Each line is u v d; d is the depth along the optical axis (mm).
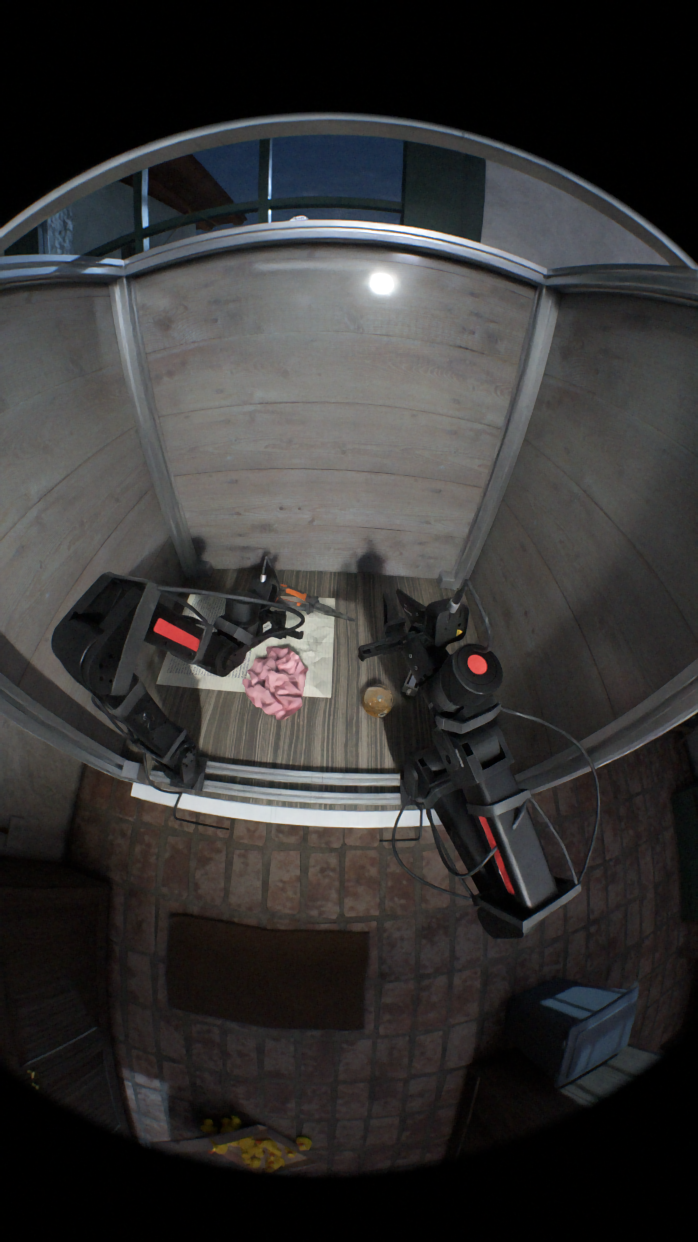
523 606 567
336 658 741
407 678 676
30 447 262
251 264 266
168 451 600
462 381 447
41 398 242
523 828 269
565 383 316
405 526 770
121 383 404
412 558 856
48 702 377
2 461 222
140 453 550
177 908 881
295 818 534
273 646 752
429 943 821
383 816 537
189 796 546
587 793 1133
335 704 673
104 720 531
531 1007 459
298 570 918
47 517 339
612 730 275
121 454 486
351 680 708
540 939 749
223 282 292
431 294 305
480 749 316
